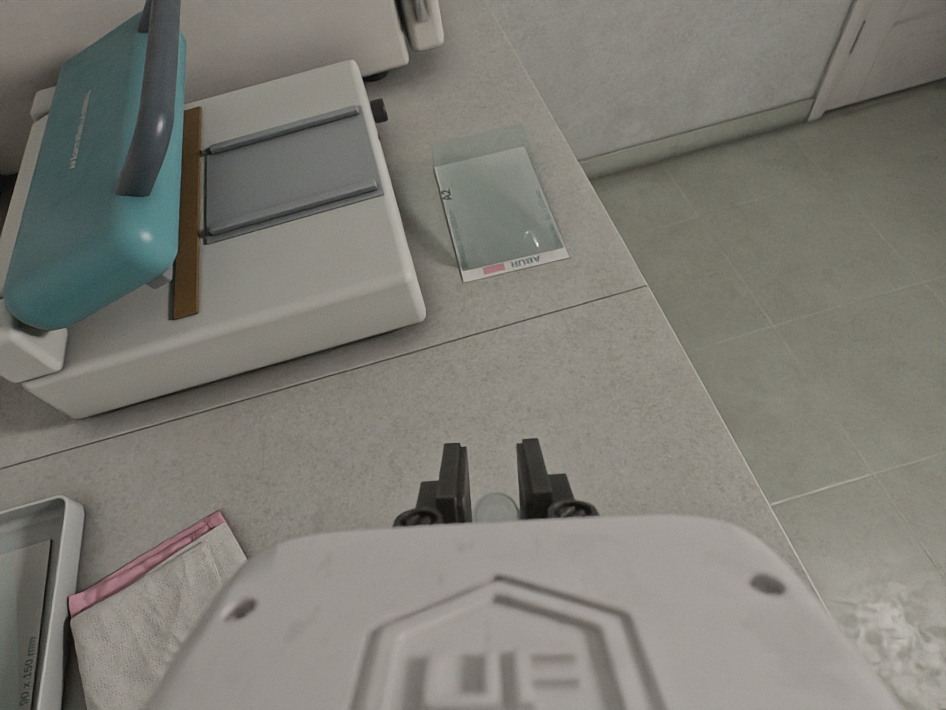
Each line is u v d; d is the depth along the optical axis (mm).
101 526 420
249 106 560
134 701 346
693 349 1443
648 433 403
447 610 88
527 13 1348
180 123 442
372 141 506
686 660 75
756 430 1311
